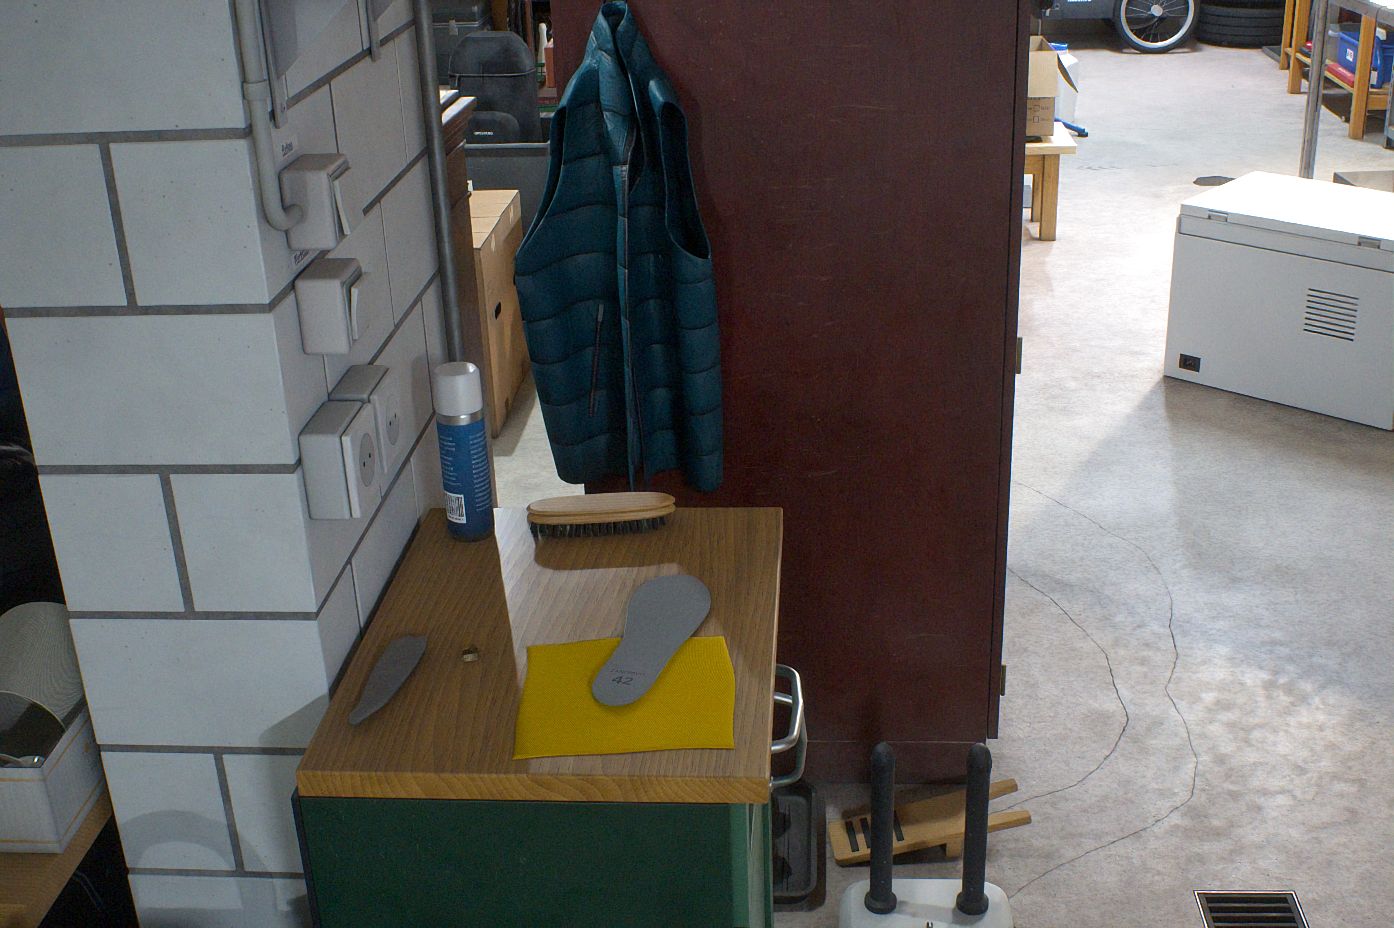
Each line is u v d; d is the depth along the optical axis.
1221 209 4.277
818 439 2.551
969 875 2.338
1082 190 6.476
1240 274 4.289
